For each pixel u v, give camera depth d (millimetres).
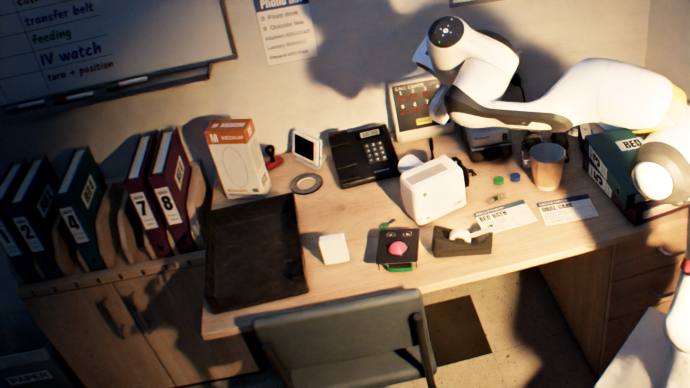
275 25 1728
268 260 1528
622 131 1837
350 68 1885
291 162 1901
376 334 1416
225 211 1617
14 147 1601
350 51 1856
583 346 2102
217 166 1677
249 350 1913
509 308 2346
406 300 1365
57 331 1614
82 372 1727
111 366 1755
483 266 1520
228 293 1426
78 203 1506
